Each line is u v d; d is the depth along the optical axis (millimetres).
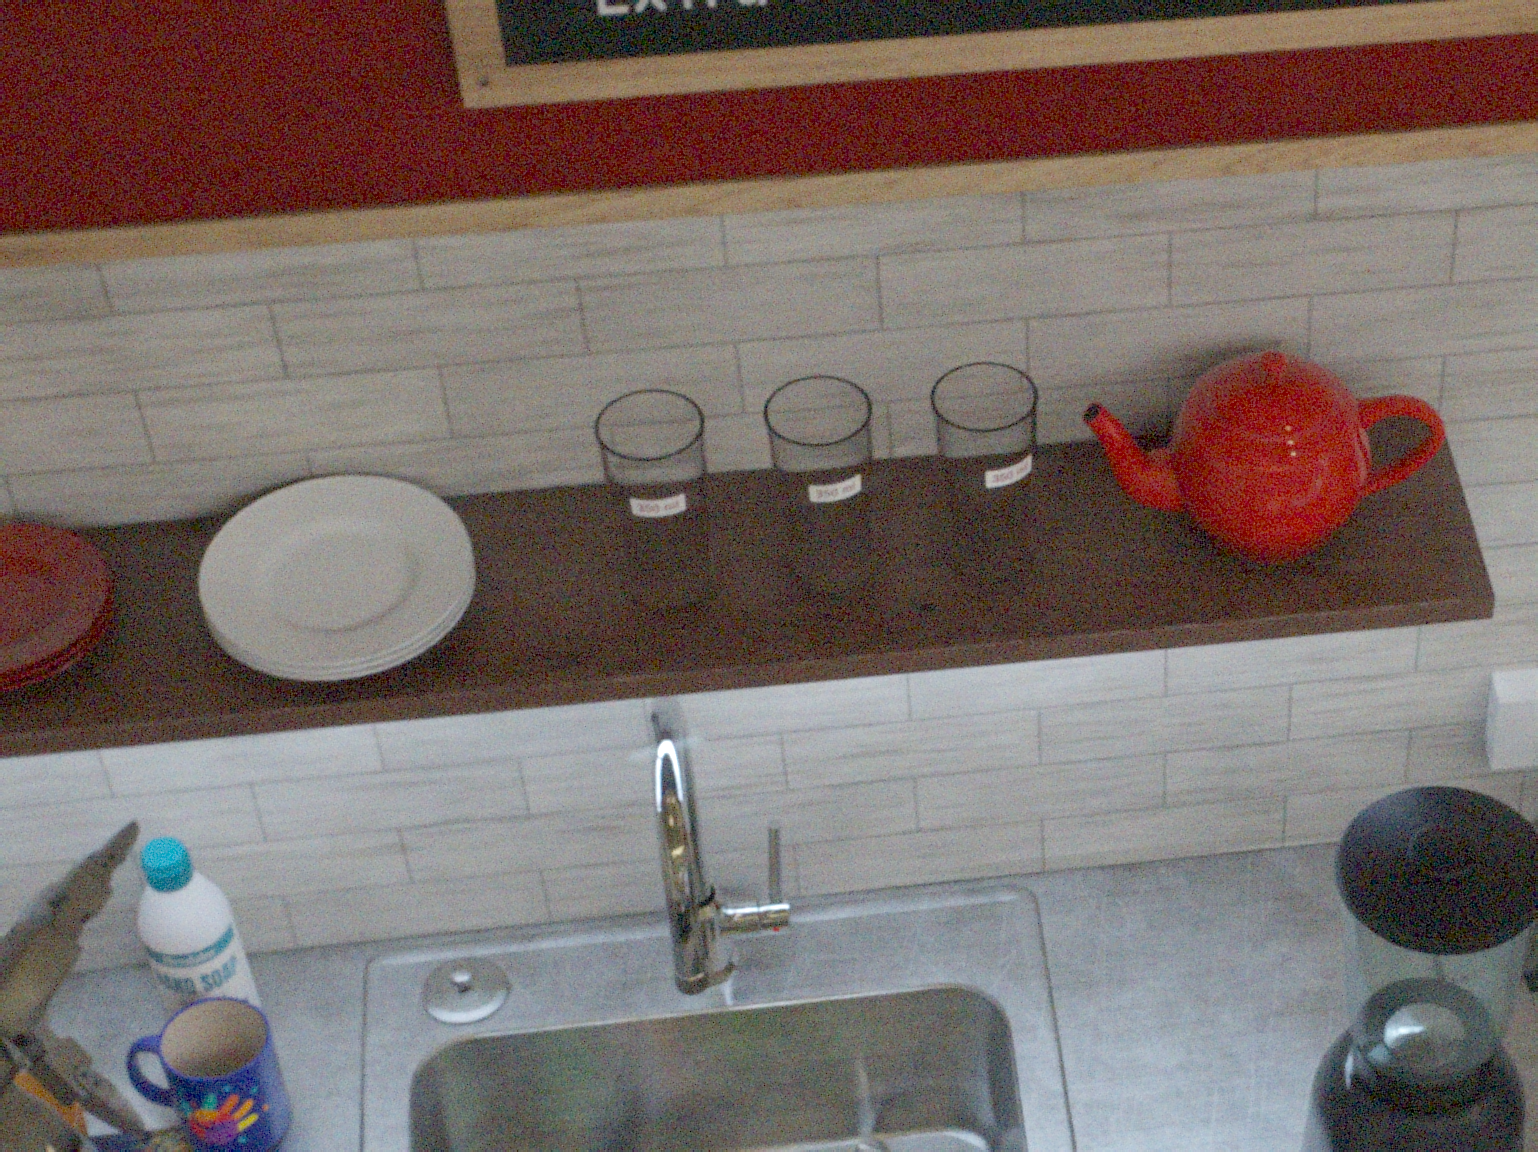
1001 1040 2635
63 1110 2440
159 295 2153
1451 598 2271
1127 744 2618
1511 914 2214
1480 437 2434
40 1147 2043
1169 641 2254
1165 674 2566
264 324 2184
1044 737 2597
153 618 2224
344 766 2497
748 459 2337
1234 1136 2538
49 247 2101
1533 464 2463
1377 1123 2375
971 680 2537
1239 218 2249
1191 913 2690
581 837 2596
